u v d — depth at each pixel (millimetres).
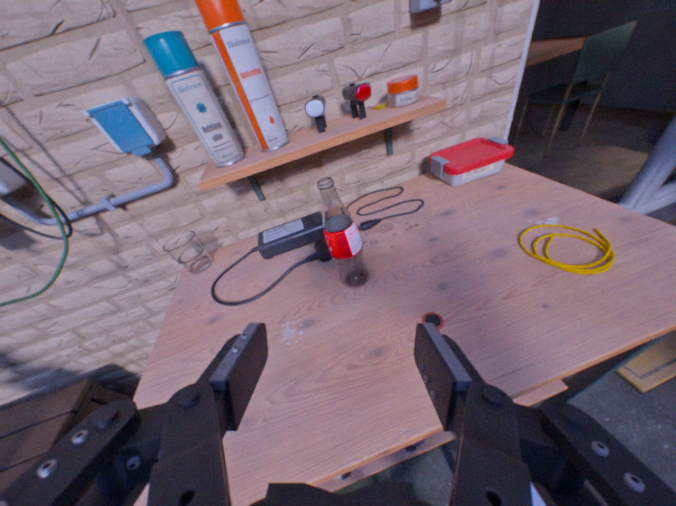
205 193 593
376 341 357
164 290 731
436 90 596
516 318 334
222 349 96
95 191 526
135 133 437
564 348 294
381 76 544
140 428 64
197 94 394
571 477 60
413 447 614
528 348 303
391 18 485
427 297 392
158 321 799
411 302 392
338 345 366
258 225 686
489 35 554
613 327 298
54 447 54
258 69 402
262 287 503
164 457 52
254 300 480
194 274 597
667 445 767
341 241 359
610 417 844
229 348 96
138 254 640
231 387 77
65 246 483
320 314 417
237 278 545
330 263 509
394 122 468
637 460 52
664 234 377
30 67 393
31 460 612
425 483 830
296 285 484
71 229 503
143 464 62
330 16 459
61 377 832
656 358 920
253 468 277
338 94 542
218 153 453
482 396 68
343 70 514
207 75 460
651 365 908
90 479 52
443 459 864
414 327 359
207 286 549
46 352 747
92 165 495
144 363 903
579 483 60
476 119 671
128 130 432
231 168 454
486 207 526
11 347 701
